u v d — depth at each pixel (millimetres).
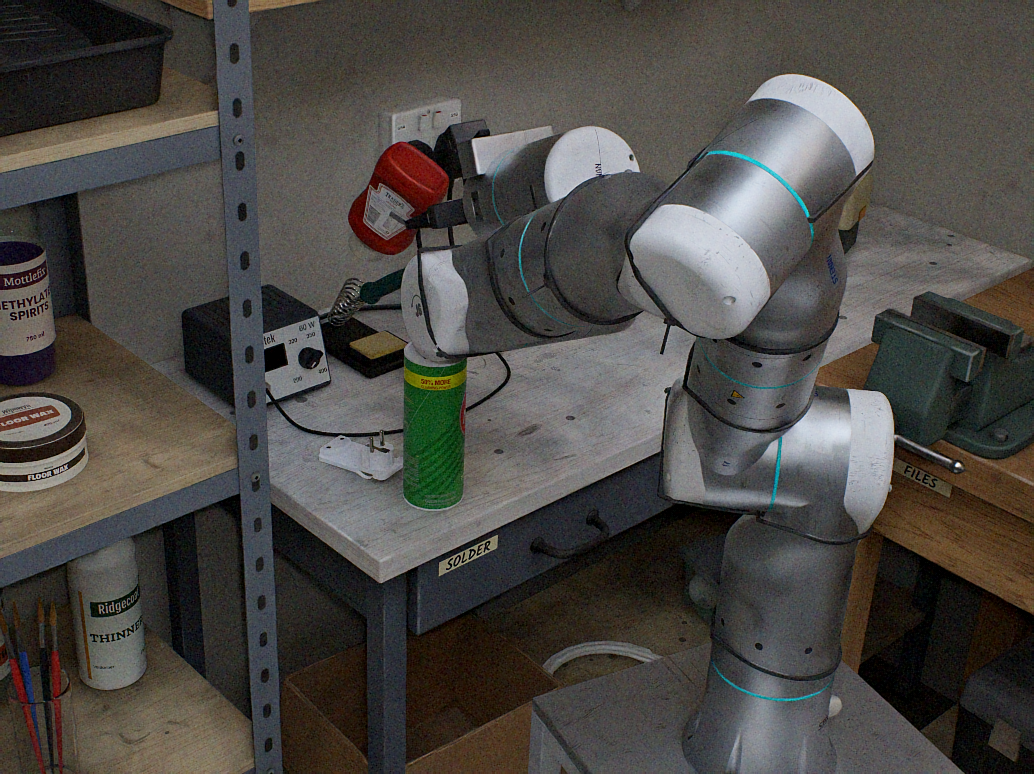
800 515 1364
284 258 1988
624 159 1367
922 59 2361
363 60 1952
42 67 1249
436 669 2266
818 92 1028
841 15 2448
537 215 1182
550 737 1604
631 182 1101
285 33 1854
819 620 1414
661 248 984
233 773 1689
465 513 1618
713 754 1515
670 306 1030
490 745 2011
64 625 1899
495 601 2595
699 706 1623
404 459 1613
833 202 1022
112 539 1444
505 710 2213
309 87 1910
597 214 1085
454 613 1668
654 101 2380
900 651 2763
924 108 2384
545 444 1754
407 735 2267
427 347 1341
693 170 1020
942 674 2705
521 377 1898
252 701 1661
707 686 1522
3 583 1377
